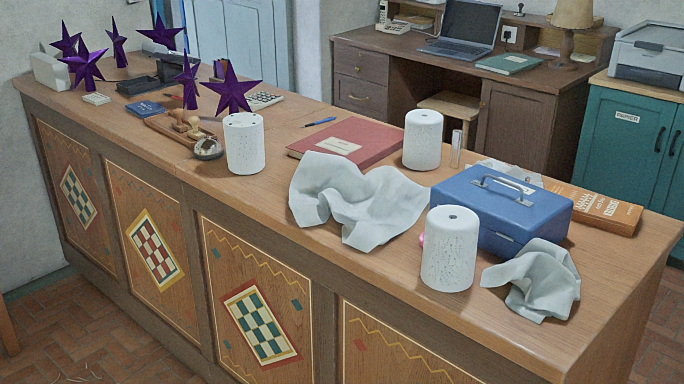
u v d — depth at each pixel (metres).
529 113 2.794
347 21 3.610
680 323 2.412
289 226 1.331
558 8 2.756
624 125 2.626
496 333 1.022
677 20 2.779
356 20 3.666
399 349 1.264
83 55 2.063
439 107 3.274
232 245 1.601
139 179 1.859
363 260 1.210
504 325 1.038
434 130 1.515
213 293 1.786
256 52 3.925
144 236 1.992
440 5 3.432
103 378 2.157
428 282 1.130
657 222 1.337
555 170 2.963
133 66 2.388
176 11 5.600
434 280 1.116
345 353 1.411
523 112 2.814
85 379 2.155
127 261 2.184
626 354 1.380
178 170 1.597
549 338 1.010
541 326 1.036
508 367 1.044
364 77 3.420
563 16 2.735
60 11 2.373
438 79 3.677
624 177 2.709
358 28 3.612
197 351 1.995
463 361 1.118
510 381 1.053
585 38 3.074
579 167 2.833
